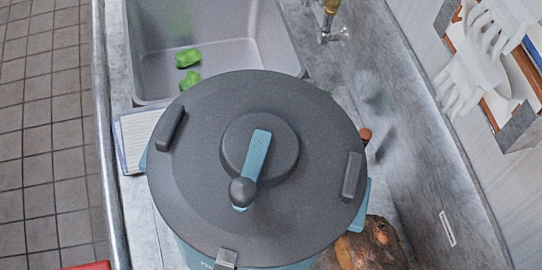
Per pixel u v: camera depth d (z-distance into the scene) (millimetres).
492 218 773
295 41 1284
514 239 741
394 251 904
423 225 948
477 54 649
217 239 654
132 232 964
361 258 896
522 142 620
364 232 921
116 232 925
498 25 553
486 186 807
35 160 1971
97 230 1850
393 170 1045
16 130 2039
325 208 690
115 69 1173
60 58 2276
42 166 1961
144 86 1523
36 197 1883
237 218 666
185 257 858
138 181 1025
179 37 1578
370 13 1029
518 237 729
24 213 1842
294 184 698
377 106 1067
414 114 911
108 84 1147
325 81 1222
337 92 1208
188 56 1568
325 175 715
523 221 712
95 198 1919
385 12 1004
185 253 813
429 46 911
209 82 793
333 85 1218
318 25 1324
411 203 986
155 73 1555
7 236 1772
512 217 741
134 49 1405
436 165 862
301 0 1198
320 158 727
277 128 715
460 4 676
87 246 1809
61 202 1889
